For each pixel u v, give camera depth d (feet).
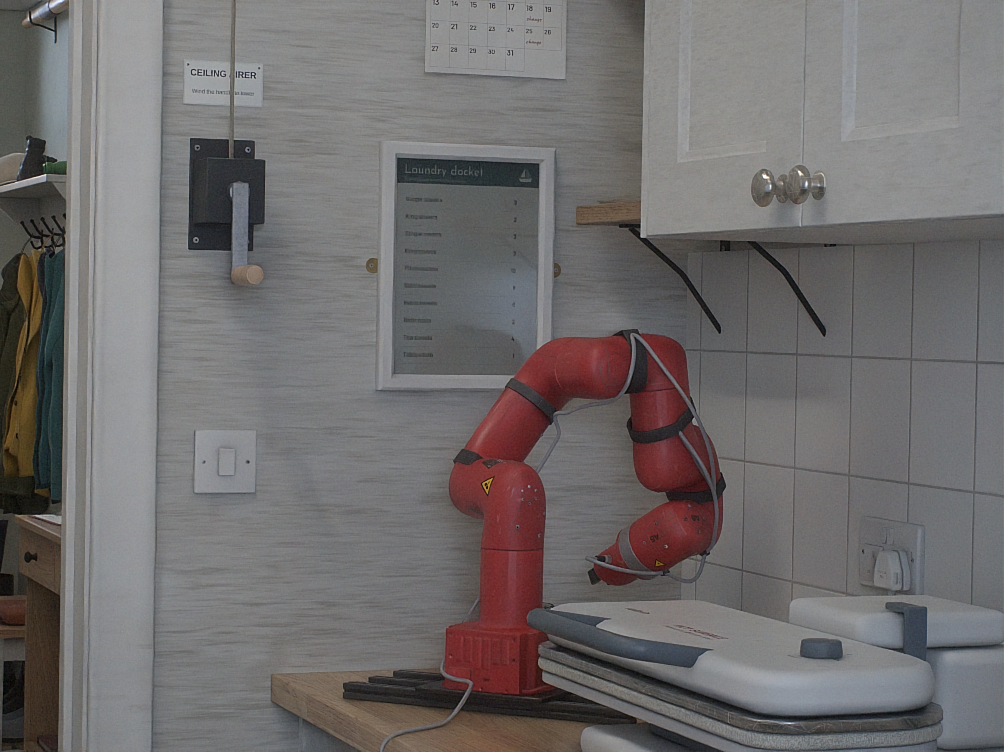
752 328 11.292
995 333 9.379
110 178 10.945
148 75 10.953
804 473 10.807
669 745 8.680
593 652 8.957
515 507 10.342
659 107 9.764
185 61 11.077
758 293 11.239
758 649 8.234
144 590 11.002
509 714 10.225
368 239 11.399
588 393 10.589
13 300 27.538
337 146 11.337
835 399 10.551
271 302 11.246
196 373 11.138
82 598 11.024
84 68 11.100
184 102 11.081
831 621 8.751
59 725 11.271
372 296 11.412
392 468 11.467
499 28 11.576
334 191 11.337
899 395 10.047
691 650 8.150
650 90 9.846
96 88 10.945
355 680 11.118
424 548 11.530
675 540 10.713
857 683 7.774
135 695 11.008
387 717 10.106
